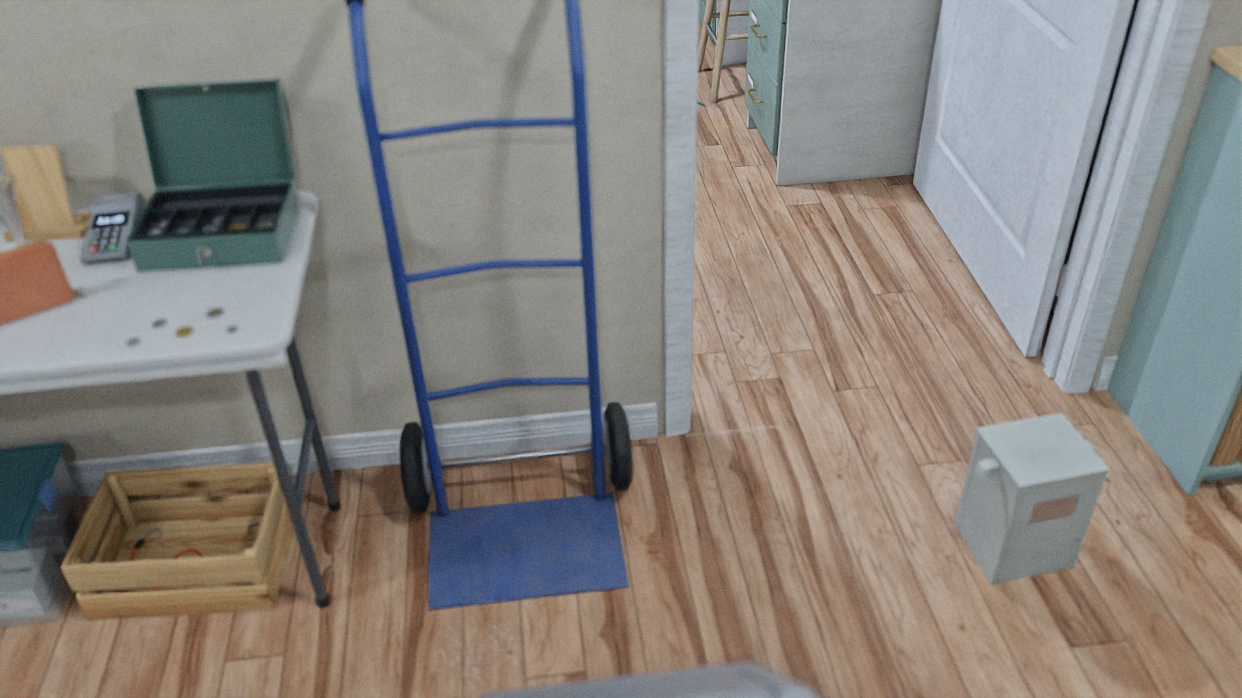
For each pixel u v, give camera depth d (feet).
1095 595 6.895
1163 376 7.742
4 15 5.799
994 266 9.327
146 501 7.526
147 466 7.839
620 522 7.544
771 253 10.320
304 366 7.493
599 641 6.729
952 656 6.556
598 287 7.386
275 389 7.585
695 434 8.263
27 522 6.622
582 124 5.838
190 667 6.658
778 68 10.632
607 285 7.385
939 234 10.509
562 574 7.150
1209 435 7.268
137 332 5.410
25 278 5.444
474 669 6.588
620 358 7.794
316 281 7.080
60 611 7.043
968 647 6.605
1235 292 6.855
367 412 7.815
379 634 6.822
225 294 5.666
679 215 7.058
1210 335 7.154
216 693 6.499
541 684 6.486
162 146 6.189
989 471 6.797
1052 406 8.398
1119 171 7.424
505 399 7.899
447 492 7.835
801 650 6.627
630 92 6.530
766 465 7.963
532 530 7.473
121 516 7.502
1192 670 6.416
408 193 6.766
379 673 6.584
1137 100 7.124
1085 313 8.077
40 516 7.328
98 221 6.091
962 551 7.231
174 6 5.884
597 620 6.861
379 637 6.803
